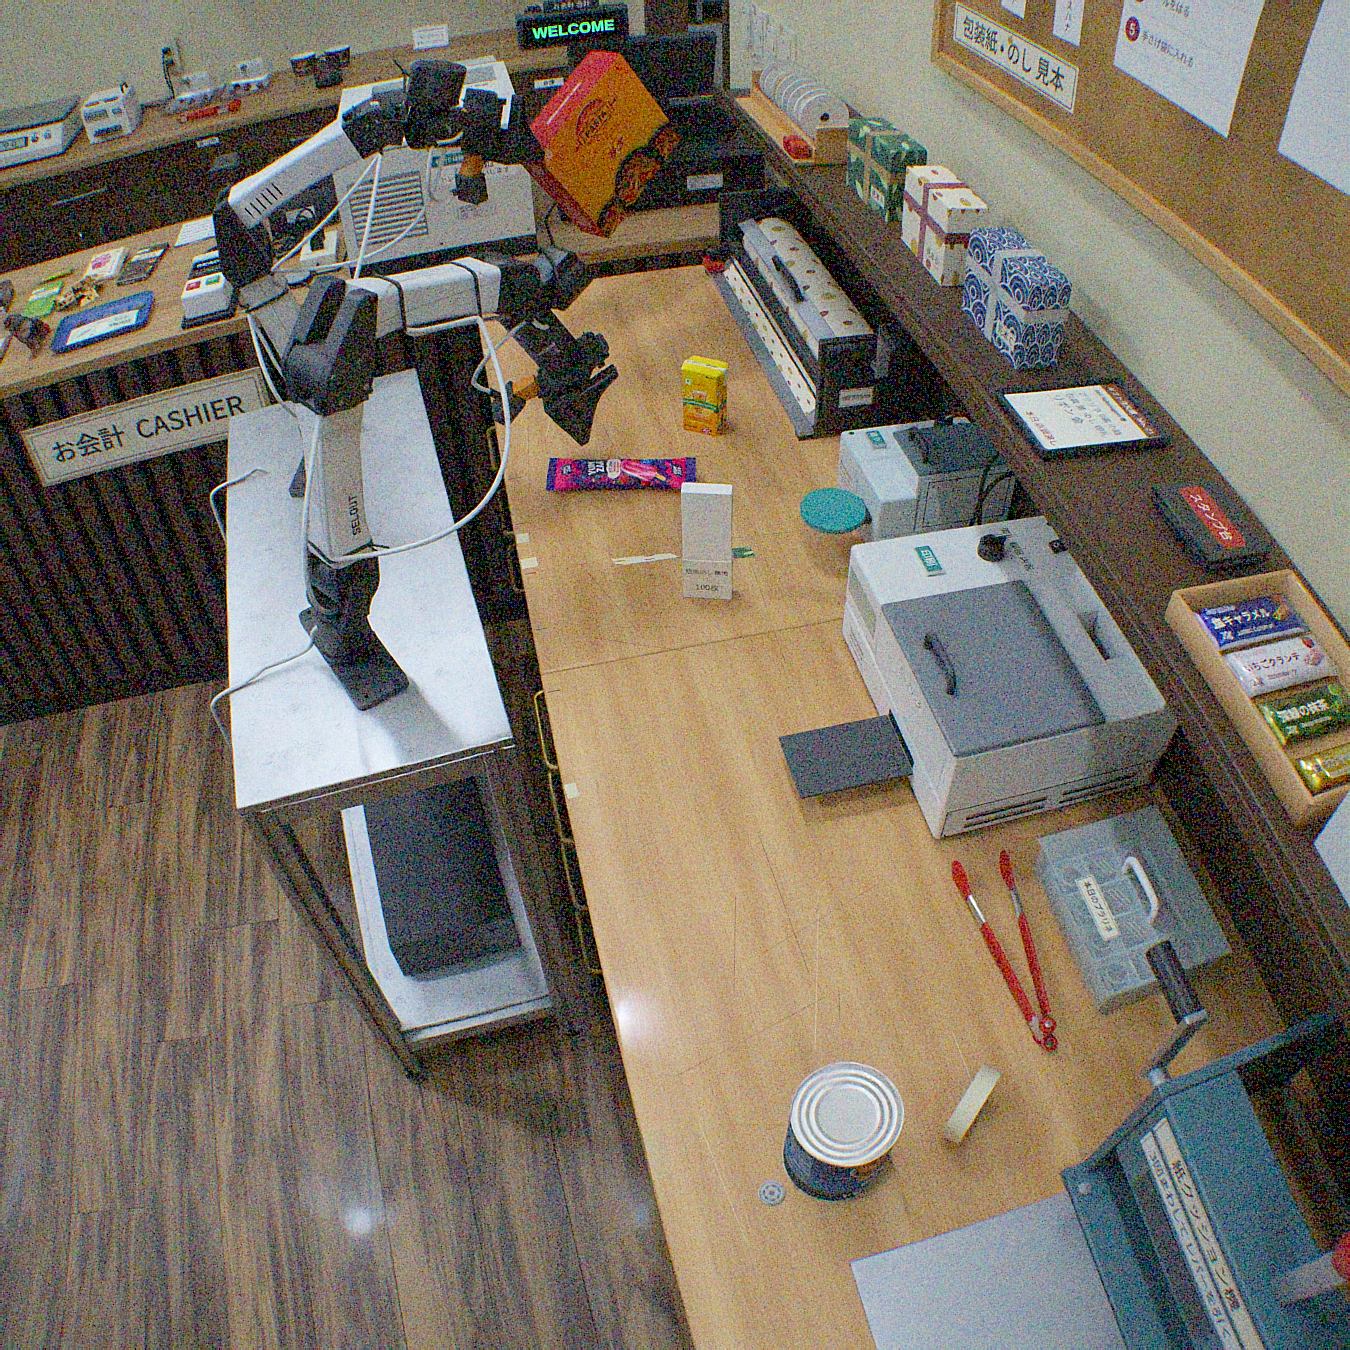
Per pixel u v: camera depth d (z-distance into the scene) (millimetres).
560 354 1289
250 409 1911
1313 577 826
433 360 1951
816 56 1681
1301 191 700
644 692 1228
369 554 1165
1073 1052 926
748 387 1631
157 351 1764
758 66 2004
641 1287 1533
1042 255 1006
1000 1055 929
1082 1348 733
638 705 1215
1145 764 1076
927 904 1040
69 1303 1458
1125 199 933
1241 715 715
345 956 1441
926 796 1076
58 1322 1437
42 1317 1442
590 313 1798
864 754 1120
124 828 2127
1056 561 1149
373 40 3205
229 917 1989
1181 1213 670
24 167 2762
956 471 1273
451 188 1739
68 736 2299
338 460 1125
